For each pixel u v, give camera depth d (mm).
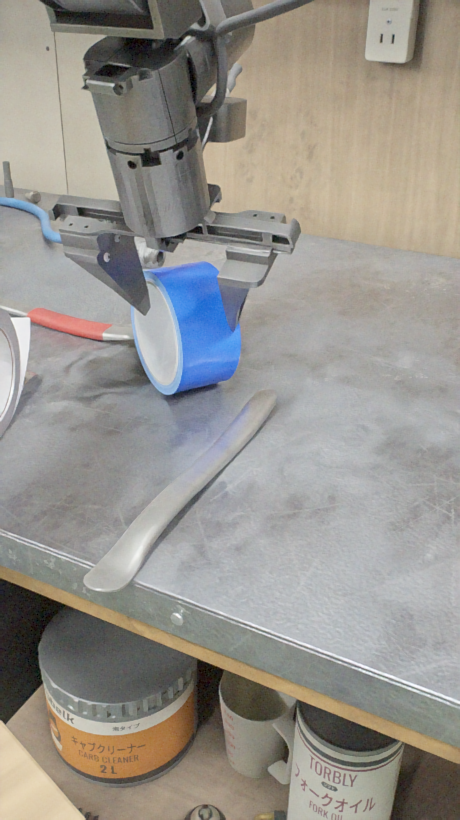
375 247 950
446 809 739
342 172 942
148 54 427
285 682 417
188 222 491
